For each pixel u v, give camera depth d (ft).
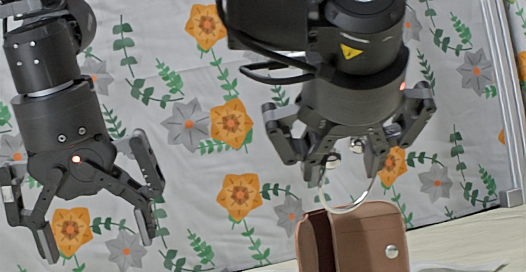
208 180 4.189
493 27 4.259
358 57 1.823
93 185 2.586
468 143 4.436
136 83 4.184
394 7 1.743
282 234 4.201
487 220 4.066
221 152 4.177
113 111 4.166
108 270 4.132
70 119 2.451
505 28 4.265
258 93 4.224
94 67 4.156
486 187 4.457
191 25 4.156
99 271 4.123
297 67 1.861
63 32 2.448
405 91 2.108
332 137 2.151
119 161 4.162
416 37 4.338
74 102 2.448
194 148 4.184
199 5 4.166
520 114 4.275
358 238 2.882
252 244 4.196
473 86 4.451
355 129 2.163
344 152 4.244
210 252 4.212
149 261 4.167
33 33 2.409
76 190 2.600
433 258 3.467
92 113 2.493
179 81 4.169
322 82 1.920
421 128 2.174
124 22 4.171
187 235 4.213
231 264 4.210
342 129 2.108
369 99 1.905
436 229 4.152
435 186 4.343
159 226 4.193
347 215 2.884
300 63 1.855
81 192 2.600
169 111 4.186
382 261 2.874
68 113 2.446
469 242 3.623
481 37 4.433
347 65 1.857
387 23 1.748
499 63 4.274
